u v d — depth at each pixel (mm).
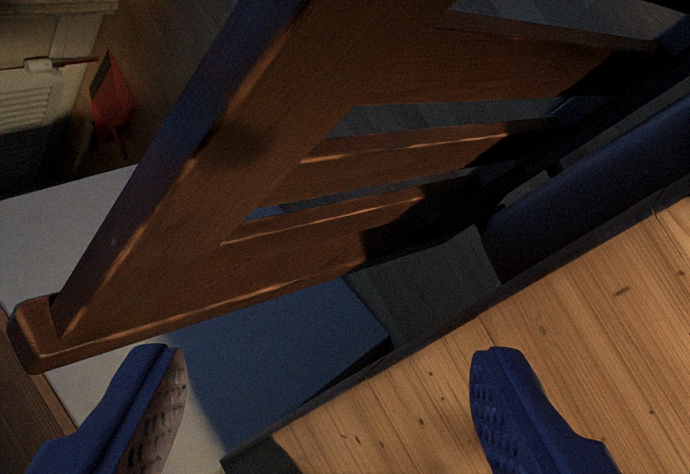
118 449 94
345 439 579
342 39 193
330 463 606
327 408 583
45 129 2231
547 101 1118
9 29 1851
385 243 607
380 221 524
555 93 401
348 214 448
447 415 481
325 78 212
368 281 1563
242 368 1307
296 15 171
